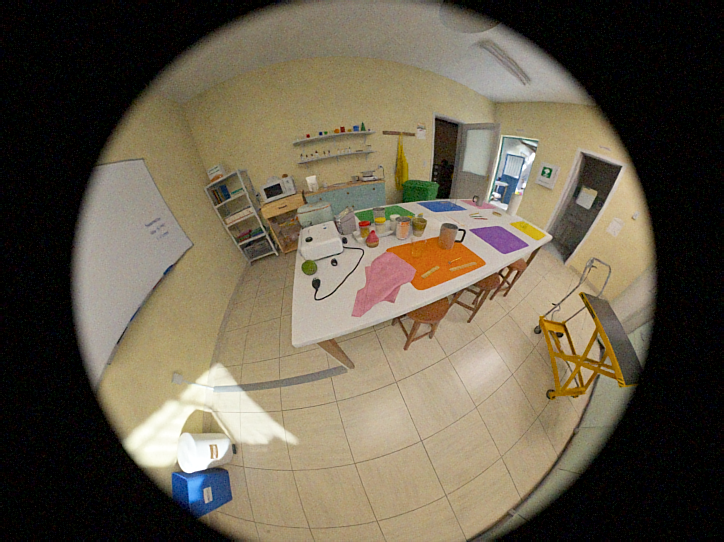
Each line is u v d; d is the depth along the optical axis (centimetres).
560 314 82.5
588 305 31.9
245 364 96.1
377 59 68.5
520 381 60.9
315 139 139.3
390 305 41.5
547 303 97.4
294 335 37.0
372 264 54.0
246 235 179.4
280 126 114.6
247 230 187.3
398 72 85.9
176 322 64.1
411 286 45.8
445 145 305.6
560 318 79.7
